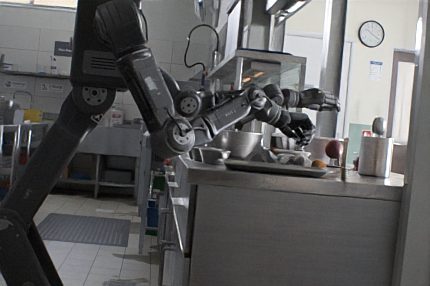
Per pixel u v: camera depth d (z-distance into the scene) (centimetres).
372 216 167.2
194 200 166.6
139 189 699.0
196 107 215.5
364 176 197.9
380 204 167.3
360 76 733.6
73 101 178.0
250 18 499.5
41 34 883.9
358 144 736.0
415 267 162.3
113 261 470.7
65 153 173.7
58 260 454.3
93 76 170.7
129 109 897.3
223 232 164.1
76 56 169.7
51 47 885.6
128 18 159.3
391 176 213.9
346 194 166.4
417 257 162.3
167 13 897.1
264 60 336.1
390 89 748.1
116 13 158.7
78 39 169.6
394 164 752.9
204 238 163.8
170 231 263.0
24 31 881.8
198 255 163.8
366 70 734.0
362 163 203.4
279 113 184.0
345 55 731.6
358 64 733.0
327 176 179.4
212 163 183.3
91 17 169.9
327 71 331.5
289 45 726.0
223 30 715.9
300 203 165.5
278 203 165.0
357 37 731.9
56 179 173.9
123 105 896.4
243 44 527.3
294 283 166.1
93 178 896.3
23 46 882.4
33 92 885.6
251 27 493.9
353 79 733.1
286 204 165.2
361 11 731.3
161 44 897.9
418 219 162.0
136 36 159.3
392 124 749.7
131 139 834.2
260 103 180.9
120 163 898.7
